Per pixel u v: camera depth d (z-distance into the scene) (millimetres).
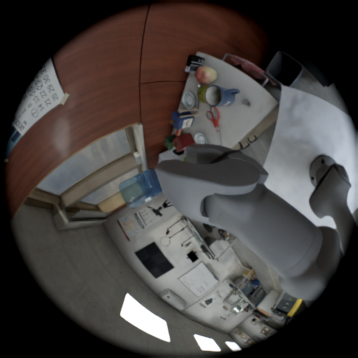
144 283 1649
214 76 247
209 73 237
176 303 1438
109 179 991
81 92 172
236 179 81
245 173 85
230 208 80
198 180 86
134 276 1574
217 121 393
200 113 455
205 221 130
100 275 794
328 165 83
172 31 116
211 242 1948
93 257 945
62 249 487
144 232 2148
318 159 112
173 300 1469
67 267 392
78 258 651
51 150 222
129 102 369
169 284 1789
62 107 151
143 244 2042
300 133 142
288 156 204
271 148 246
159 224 2305
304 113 105
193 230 2057
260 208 69
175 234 2166
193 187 93
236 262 2380
